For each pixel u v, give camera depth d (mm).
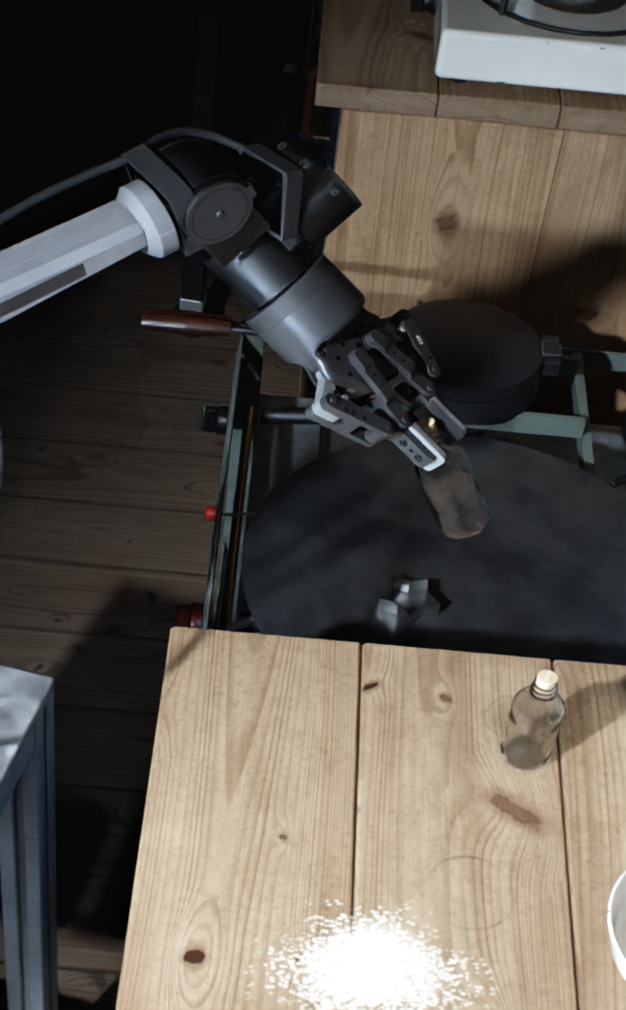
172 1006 1204
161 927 1250
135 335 3053
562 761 1395
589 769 1389
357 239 2193
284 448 2194
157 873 1283
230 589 1971
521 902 1291
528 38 2003
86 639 2520
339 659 1454
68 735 2388
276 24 3929
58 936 2156
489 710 1426
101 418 2882
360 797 1351
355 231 2185
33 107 3582
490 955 1255
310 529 1867
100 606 2570
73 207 3328
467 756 1389
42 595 2577
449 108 2052
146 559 2650
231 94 3686
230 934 1250
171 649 1447
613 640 1784
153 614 2567
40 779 1525
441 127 2071
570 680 1458
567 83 2038
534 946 1264
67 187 1168
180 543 2681
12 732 1430
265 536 1854
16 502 2718
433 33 2150
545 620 1797
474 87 2060
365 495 1914
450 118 2064
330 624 1767
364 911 1274
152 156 1175
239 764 1364
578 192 2128
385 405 1256
